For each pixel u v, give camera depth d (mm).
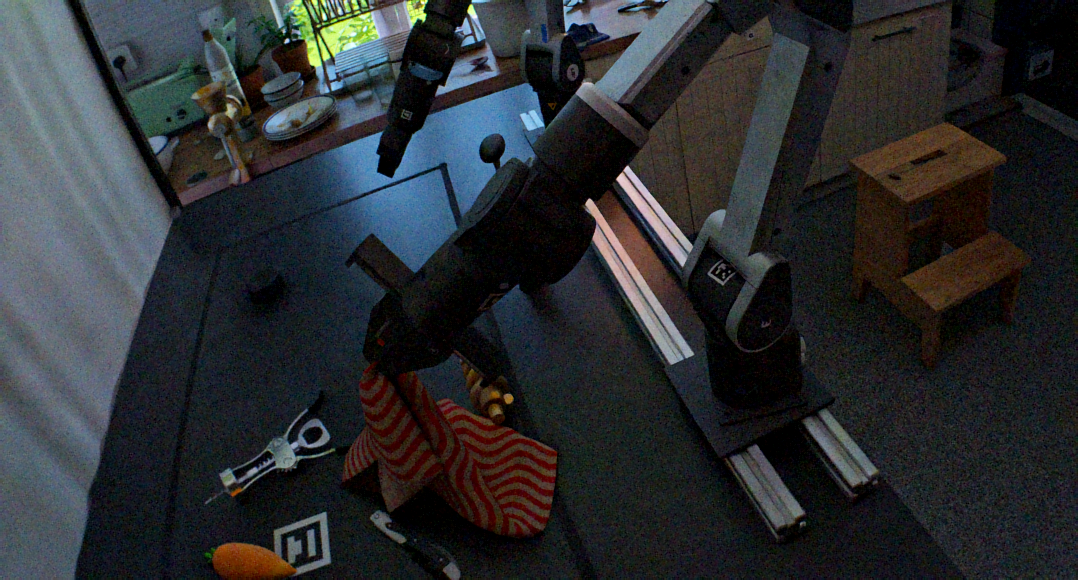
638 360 762
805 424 632
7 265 601
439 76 884
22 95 704
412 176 1158
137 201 1015
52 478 558
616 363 761
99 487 628
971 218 1916
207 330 862
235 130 1537
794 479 617
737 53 1993
